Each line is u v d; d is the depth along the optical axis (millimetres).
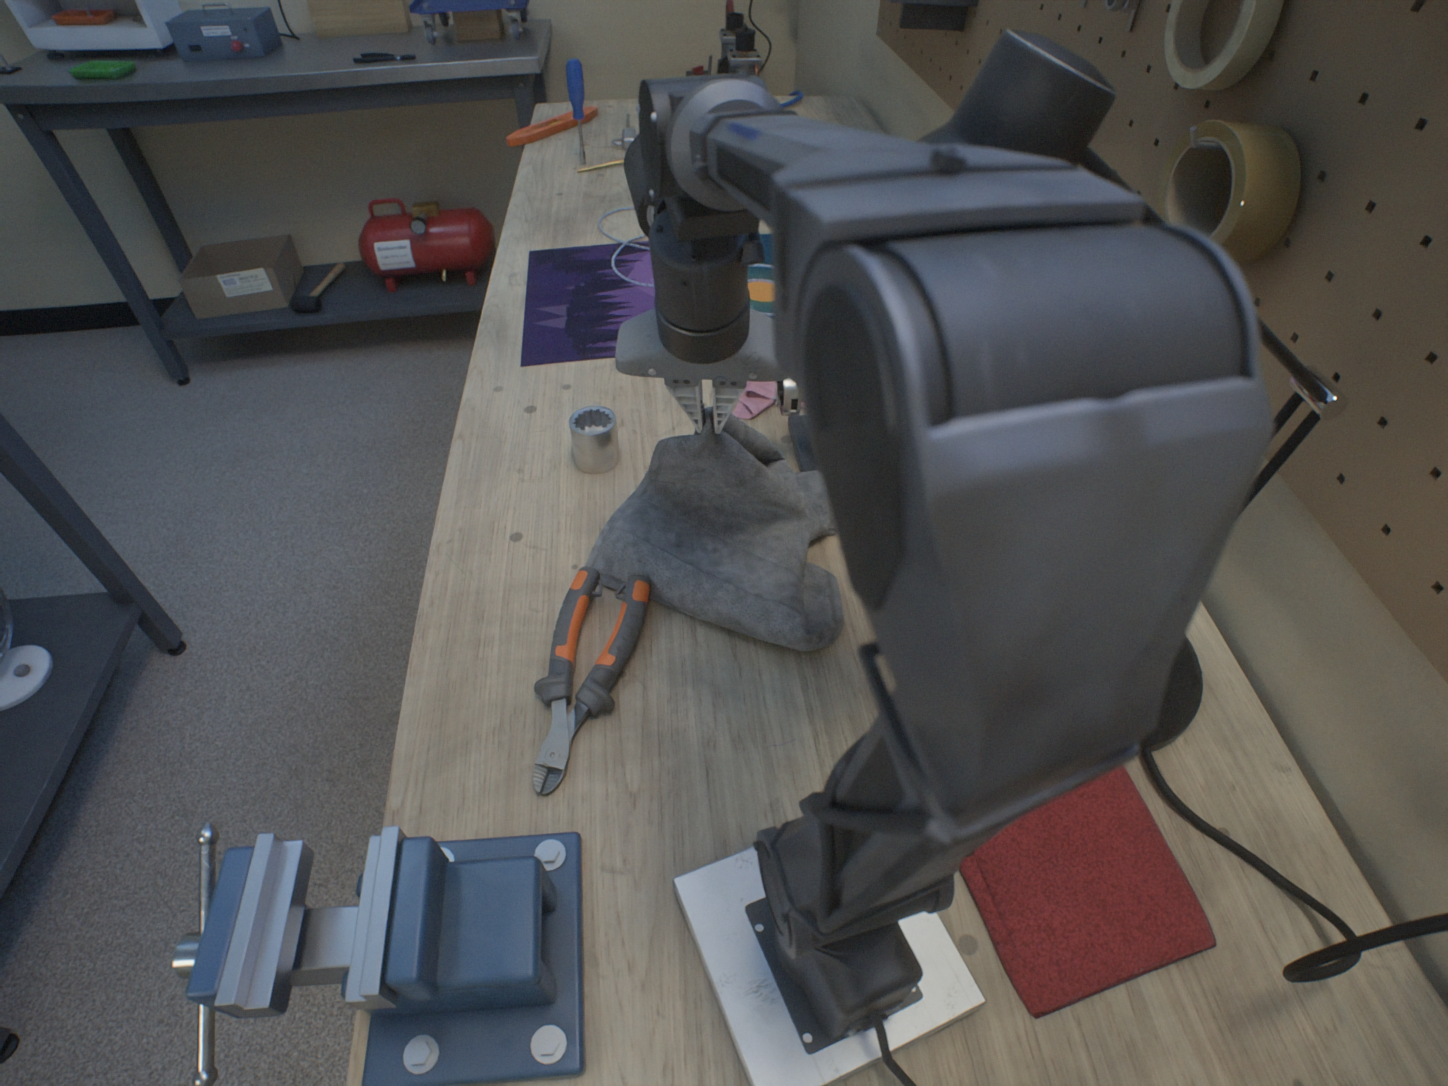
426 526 1949
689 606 637
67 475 2051
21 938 1241
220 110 1798
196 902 1298
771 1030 429
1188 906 487
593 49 2195
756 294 1004
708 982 461
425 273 2350
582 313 963
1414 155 433
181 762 1480
